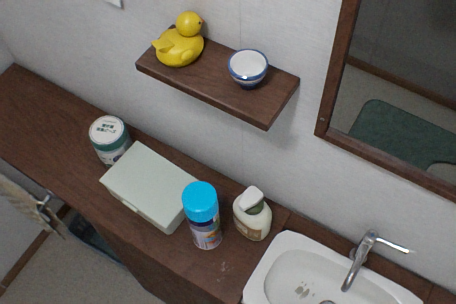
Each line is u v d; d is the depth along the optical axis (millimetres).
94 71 1002
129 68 898
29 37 1060
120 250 1146
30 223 1665
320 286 964
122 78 951
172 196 929
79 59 997
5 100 1163
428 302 862
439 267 834
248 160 925
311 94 652
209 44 671
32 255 1751
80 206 992
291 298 952
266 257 915
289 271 977
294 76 634
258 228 877
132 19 753
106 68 956
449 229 719
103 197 1003
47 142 1086
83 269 1724
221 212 979
